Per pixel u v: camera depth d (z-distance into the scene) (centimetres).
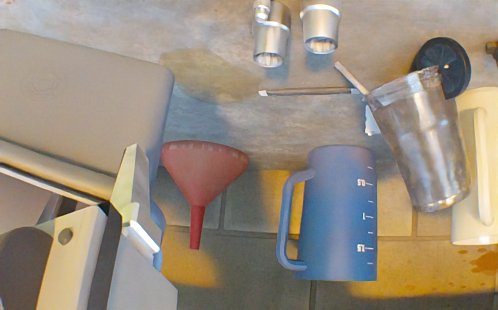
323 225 57.5
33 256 10.6
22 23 33.2
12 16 31.8
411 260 74.8
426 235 75.8
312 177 61.7
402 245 76.1
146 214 15.0
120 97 24.4
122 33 35.7
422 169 32.8
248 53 38.3
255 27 30.3
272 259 80.1
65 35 35.9
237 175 70.8
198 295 80.3
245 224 83.2
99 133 21.9
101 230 12.1
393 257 75.7
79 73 24.6
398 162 35.2
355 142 59.6
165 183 89.2
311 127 55.4
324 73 40.7
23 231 10.5
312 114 51.1
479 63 34.3
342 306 74.6
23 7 30.6
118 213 13.5
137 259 13.6
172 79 27.7
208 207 85.8
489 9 26.3
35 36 26.0
